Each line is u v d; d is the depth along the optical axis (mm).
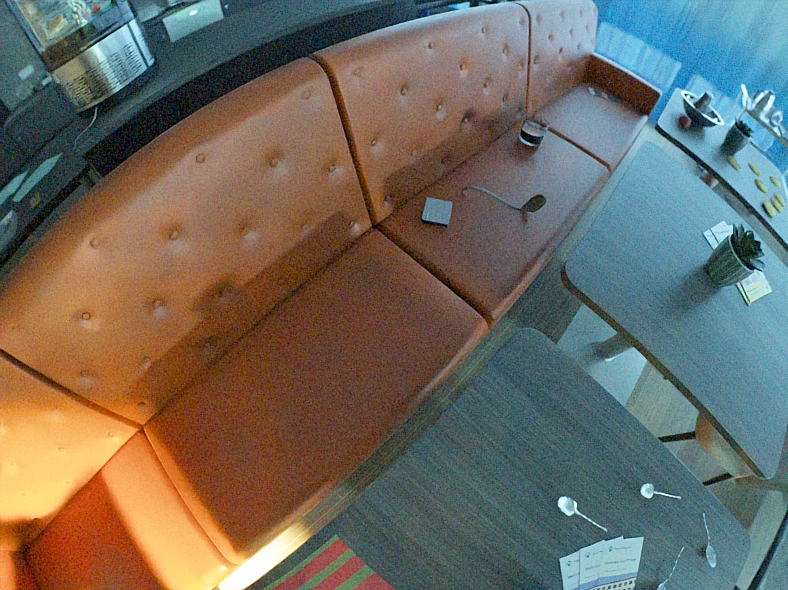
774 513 791
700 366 556
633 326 611
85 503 633
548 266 1557
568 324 1409
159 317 701
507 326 1412
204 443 774
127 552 583
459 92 1034
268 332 933
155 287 656
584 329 1384
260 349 908
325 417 820
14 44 1128
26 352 439
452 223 1115
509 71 1161
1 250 768
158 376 769
